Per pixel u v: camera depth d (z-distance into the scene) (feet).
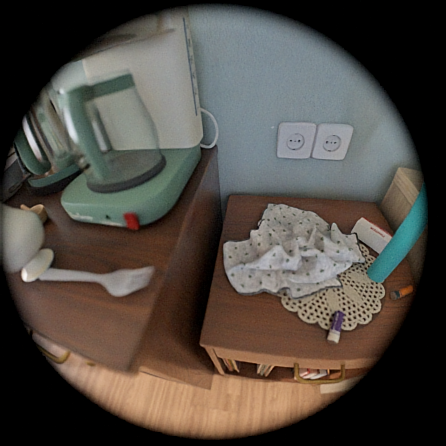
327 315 0.901
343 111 1.160
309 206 1.506
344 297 0.953
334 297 0.959
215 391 2.261
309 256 1.069
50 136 1.013
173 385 2.344
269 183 1.671
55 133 1.033
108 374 2.452
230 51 1.060
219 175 1.709
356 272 1.044
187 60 0.847
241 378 2.349
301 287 1.018
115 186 0.834
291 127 1.280
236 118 1.348
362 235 1.181
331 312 0.905
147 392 2.285
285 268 1.015
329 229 1.297
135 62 0.824
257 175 1.639
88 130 0.524
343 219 1.366
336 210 1.443
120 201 0.765
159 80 0.869
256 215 1.488
